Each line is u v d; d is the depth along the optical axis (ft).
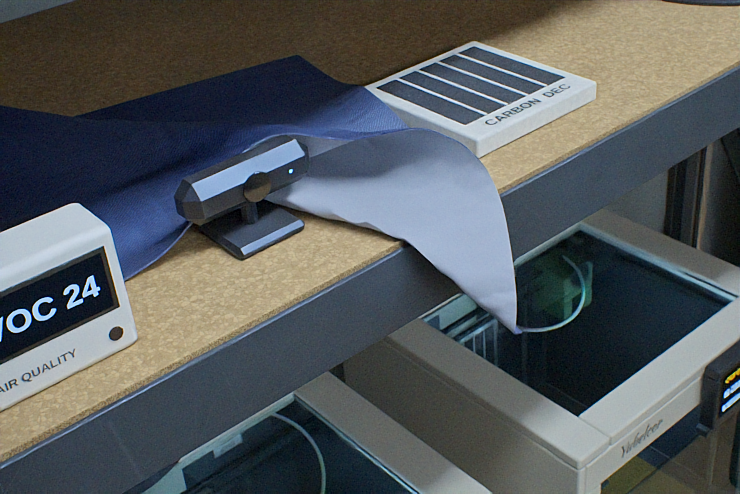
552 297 4.472
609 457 3.474
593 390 5.202
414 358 3.902
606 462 3.473
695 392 3.741
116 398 1.680
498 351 4.937
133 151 2.348
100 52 2.998
